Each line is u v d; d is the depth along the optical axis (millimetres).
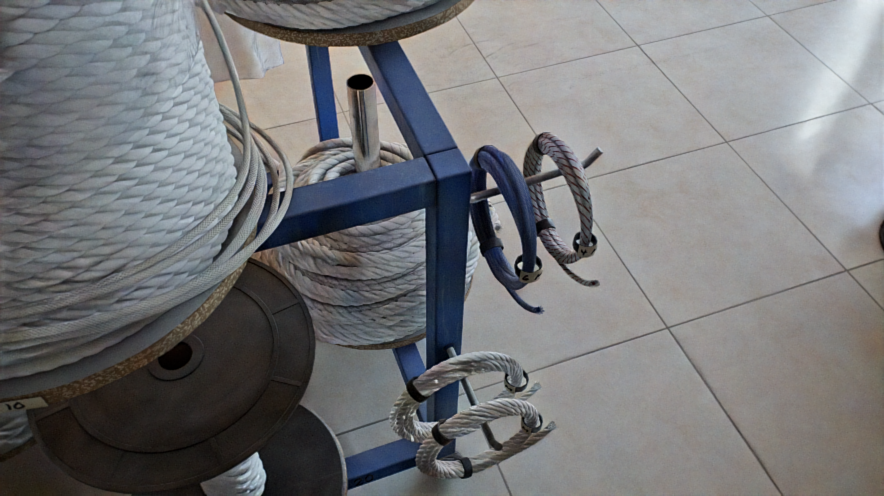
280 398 828
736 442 1385
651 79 2096
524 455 1364
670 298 1599
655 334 1539
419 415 1291
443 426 908
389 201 758
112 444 791
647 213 1761
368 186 753
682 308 1582
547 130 1953
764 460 1362
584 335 1536
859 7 2333
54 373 562
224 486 1045
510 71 2118
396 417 993
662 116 1992
